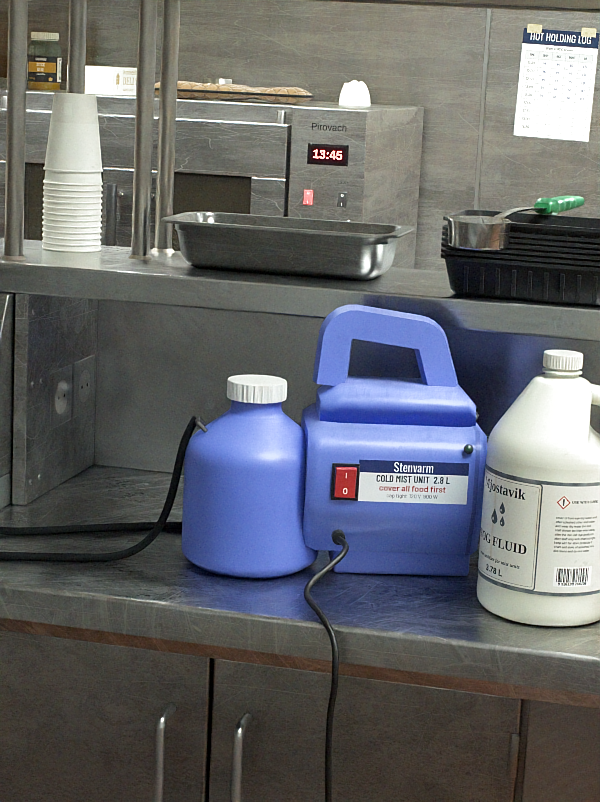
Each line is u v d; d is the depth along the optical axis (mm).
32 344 2263
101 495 2368
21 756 2061
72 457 2449
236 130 4088
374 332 2024
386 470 1983
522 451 1862
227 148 4101
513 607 1892
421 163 4828
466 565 2062
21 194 2253
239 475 1977
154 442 2512
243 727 1944
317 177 4061
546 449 1851
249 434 1997
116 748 2028
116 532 2187
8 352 2244
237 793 1949
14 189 2247
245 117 4123
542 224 2219
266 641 1887
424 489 1990
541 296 2092
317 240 2202
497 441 1895
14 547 2098
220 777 2002
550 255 2067
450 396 2015
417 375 2398
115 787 2038
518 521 1874
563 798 1906
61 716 2039
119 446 2526
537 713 1896
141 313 2481
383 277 2272
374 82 4819
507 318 2087
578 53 4669
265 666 1963
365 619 1890
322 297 2139
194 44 4925
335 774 1966
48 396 2336
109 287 2205
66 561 2051
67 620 1942
